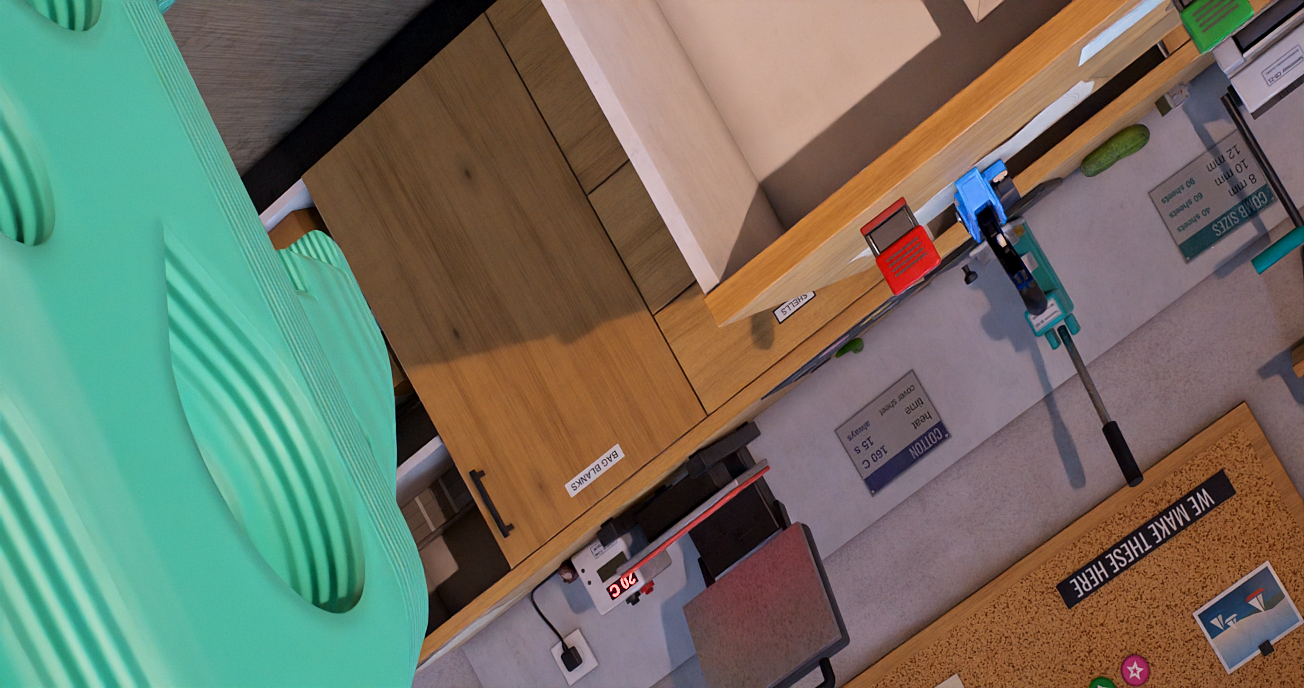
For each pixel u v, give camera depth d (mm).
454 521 4401
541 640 4432
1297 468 3917
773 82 2130
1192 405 3970
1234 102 3886
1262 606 3934
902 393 4134
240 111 3602
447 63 3706
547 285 3678
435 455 3885
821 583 3889
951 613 4134
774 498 4109
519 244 3689
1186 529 3971
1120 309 3984
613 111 1844
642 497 3987
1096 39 1776
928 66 2077
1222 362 3946
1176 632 3993
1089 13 1690
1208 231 3919
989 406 4081
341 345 93
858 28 2097
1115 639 4031
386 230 3771
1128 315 3980
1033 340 4043
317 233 104
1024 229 3770
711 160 2020
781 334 3546
